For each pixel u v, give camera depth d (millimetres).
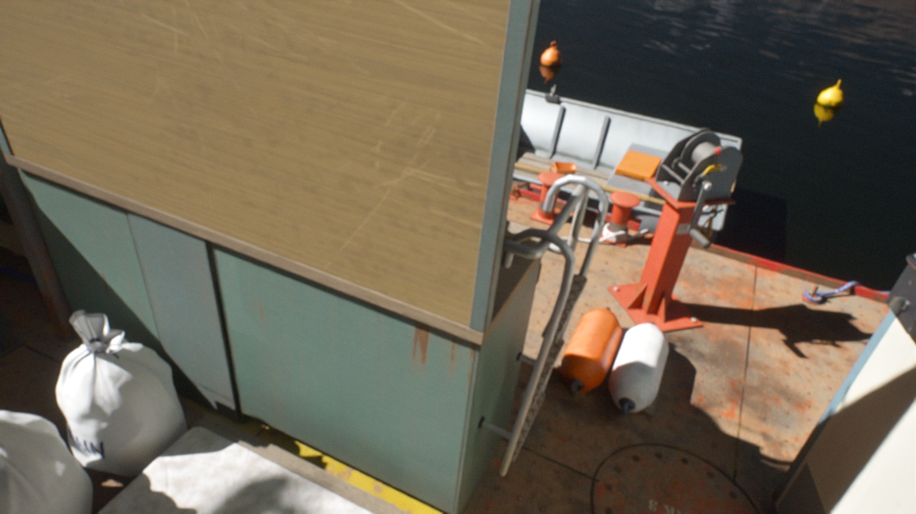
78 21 1452
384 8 1091
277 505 1715
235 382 1993
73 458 1648
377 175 1287
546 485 2003
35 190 1936
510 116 1083
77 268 2068
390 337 1548
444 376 1531
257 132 1377
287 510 1705
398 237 1348
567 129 5325
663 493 2011
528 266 1609
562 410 2272
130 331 2128
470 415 1562
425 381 1573
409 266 1377
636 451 2141
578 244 3228
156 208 1686
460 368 1491
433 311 1415
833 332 2793
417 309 1430
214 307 1815
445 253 1311
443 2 1038
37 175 1888
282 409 1949
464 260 1298
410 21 1081
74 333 2382
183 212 1642
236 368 1947
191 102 1422
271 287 1661
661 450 2154
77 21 1453
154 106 1484
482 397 1623
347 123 1254
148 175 1628
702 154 2378
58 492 1584
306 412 1896
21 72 1643
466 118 1128
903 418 1447
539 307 2763
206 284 1774
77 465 1662
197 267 1751
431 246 1319
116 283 2007
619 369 2258
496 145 1123
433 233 1298
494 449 2075
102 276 2024
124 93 1507
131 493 1714
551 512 1925
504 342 1663
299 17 1178
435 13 1054
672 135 4988
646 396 2196
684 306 2839
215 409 2125
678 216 2474
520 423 1615
